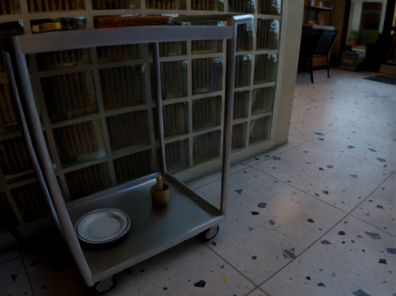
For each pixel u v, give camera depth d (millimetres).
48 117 901
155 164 1272
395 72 4942
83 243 866
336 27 5475
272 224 1127
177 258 959
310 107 2719
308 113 2532
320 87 3633
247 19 693
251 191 1356
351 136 2016
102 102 1003
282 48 1493
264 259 950
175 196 1125
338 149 1801
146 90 1097
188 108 1263
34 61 804
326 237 1042
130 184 1175
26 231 990
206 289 835
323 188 1370
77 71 902
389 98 3199
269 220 1151
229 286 845
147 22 749
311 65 3794
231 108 786
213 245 1020
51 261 919
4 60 709
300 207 1229
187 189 1138
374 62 5218
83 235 869
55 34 444
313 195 1315
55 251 966
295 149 1802
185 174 1408
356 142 1911
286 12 1402
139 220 984
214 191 1358
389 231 1049
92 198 1084
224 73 1313
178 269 912
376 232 1050
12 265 884
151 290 829
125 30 519
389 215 1146
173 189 1173
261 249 997
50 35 440
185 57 1146
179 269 912
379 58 5093
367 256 934
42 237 1031
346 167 1570
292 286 836
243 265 927
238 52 1314
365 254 944
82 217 954
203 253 982
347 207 1217
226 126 812
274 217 1169
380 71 5172
